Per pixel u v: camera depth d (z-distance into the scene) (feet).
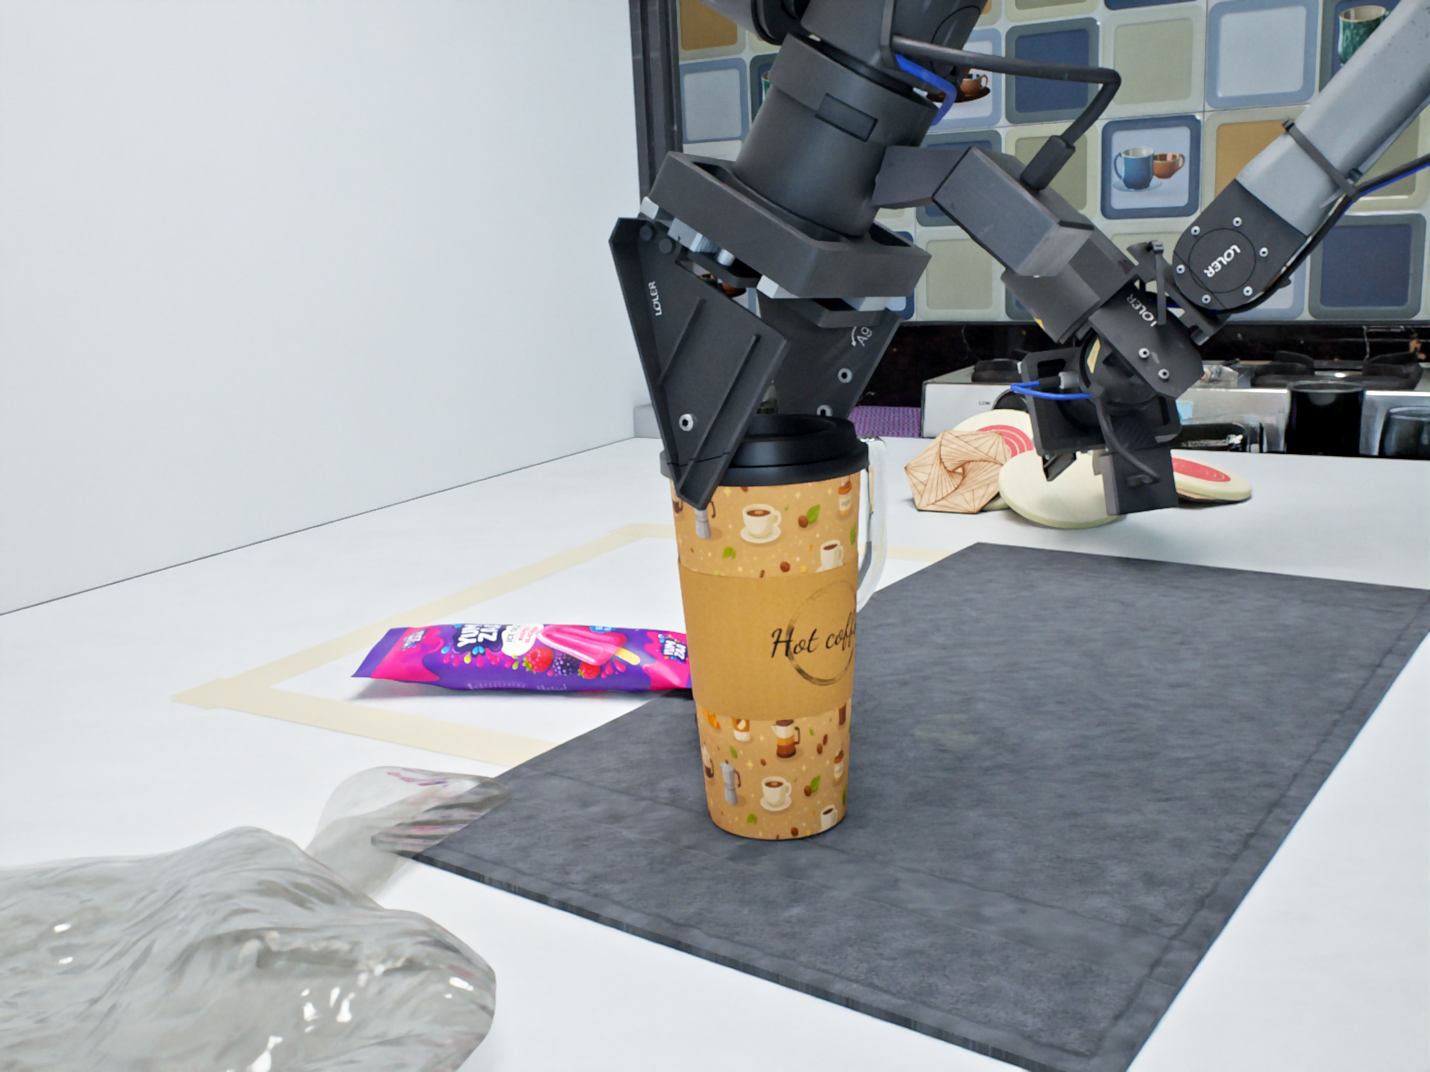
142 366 3.418
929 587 2.959
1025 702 2.251
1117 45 6.740
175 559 3.546
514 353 4.645
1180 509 3.641
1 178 3.070
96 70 3.247
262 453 3.762
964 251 7.370
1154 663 2.408
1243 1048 1.335
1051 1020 1.373
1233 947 1.515
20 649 2.871
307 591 3.230
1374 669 2.324
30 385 3.168
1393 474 3.952
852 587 1.757
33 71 3.114
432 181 4.244
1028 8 6.920
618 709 2.349
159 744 2.287
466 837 1.851
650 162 5.158
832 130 1.564
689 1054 1.369
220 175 3.572
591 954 1.566
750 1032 1.401
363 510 4.103
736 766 1.776
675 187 1.589
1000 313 7.340
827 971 1.481
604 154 4.991
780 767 1.760
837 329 1.838
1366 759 1.995
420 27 4.147
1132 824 1.794
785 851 1.765
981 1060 1.337
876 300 1.745
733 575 1.695
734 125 7.912
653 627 2.813
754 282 1.636
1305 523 3.422
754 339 1.573
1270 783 1.897
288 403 3.826
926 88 1.566
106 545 3.371
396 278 4.145
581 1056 1.374
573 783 2.012
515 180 4.579
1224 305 2.772
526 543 3.612
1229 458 4.307
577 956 1.563
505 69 4.493
